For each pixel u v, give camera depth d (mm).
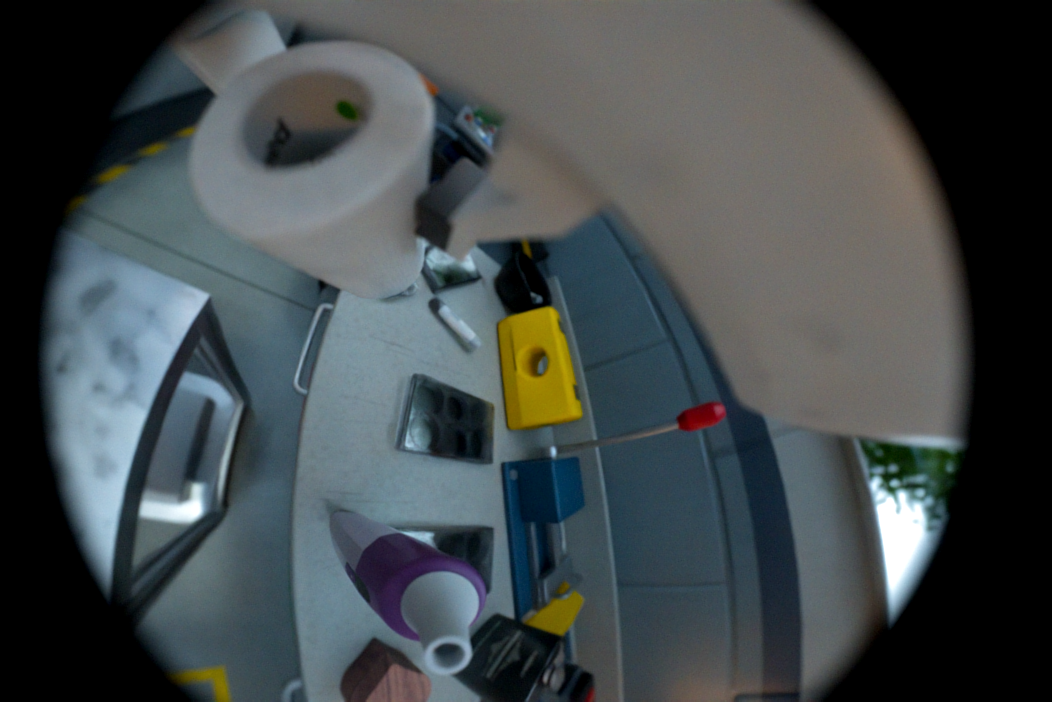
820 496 136
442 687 99
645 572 261
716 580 188
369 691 54
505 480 291
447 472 235
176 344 116
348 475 153
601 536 318
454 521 213
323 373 167
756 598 137
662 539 270
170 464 196
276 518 456
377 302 238
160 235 291
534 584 230
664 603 217
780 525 162
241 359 529
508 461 307
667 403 348
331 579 103
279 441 566
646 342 405
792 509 159
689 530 249
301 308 773
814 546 116
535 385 342
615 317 465
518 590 216
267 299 651
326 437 151
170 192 298
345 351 191
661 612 211
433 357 282
